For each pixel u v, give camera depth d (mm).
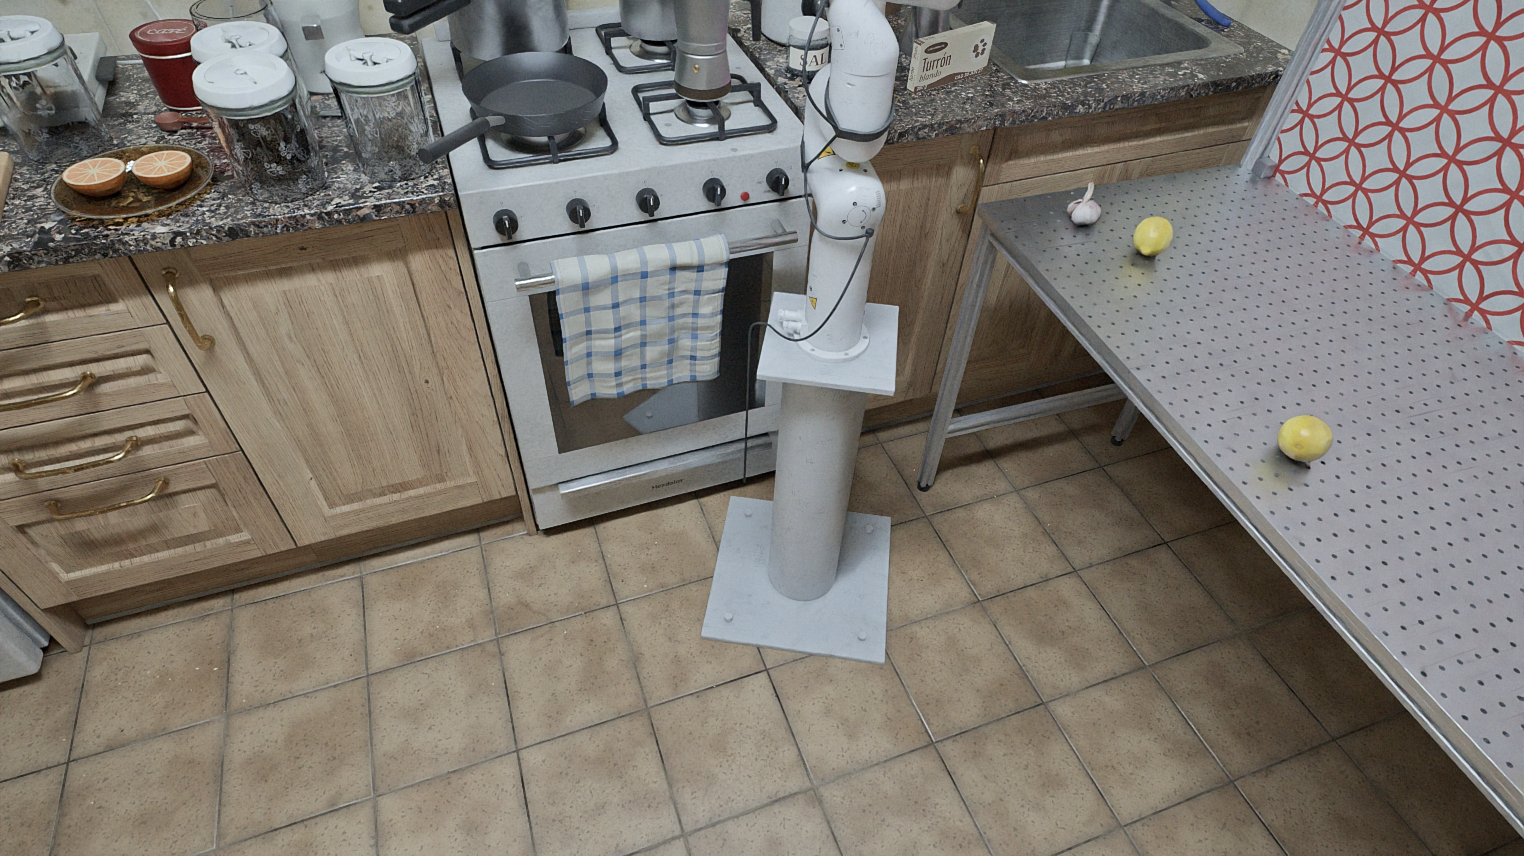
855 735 1677
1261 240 1532
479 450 1739
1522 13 1257
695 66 1430
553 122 1343
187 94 1421
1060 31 2090
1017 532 2041
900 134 1525
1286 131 1645
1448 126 1376
